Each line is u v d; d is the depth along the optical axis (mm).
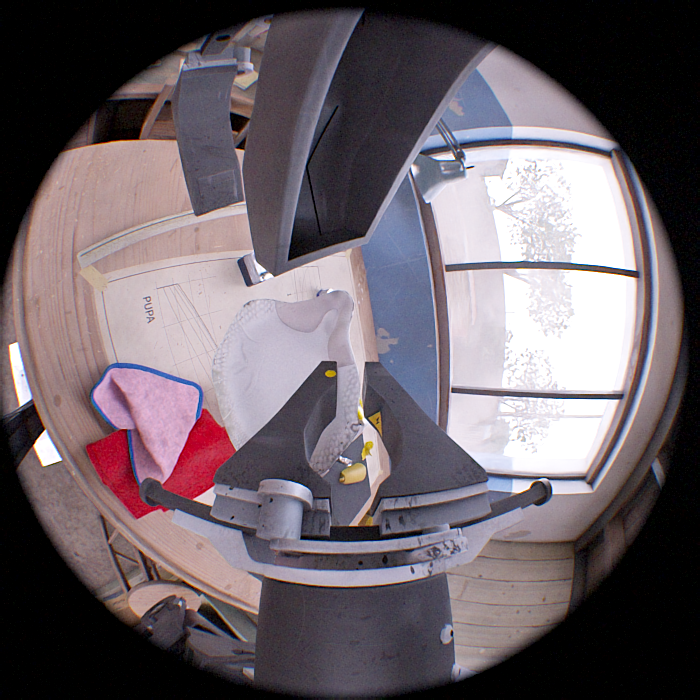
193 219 233
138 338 197
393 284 697
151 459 186
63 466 287
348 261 582
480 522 50
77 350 121
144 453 183
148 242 189
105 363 157
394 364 800
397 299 708
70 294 105
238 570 273
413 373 766
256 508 55
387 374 114
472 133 348
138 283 189
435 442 76
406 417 88
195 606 275
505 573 496
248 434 154
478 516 50
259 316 146
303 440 77
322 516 55
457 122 337
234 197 78
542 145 247
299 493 50
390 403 95
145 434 182
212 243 274
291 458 70
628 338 308
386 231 640
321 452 120
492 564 593
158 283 214
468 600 445
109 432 153
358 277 627
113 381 164
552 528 499
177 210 213
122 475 150
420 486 60
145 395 196
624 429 278
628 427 255
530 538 590
